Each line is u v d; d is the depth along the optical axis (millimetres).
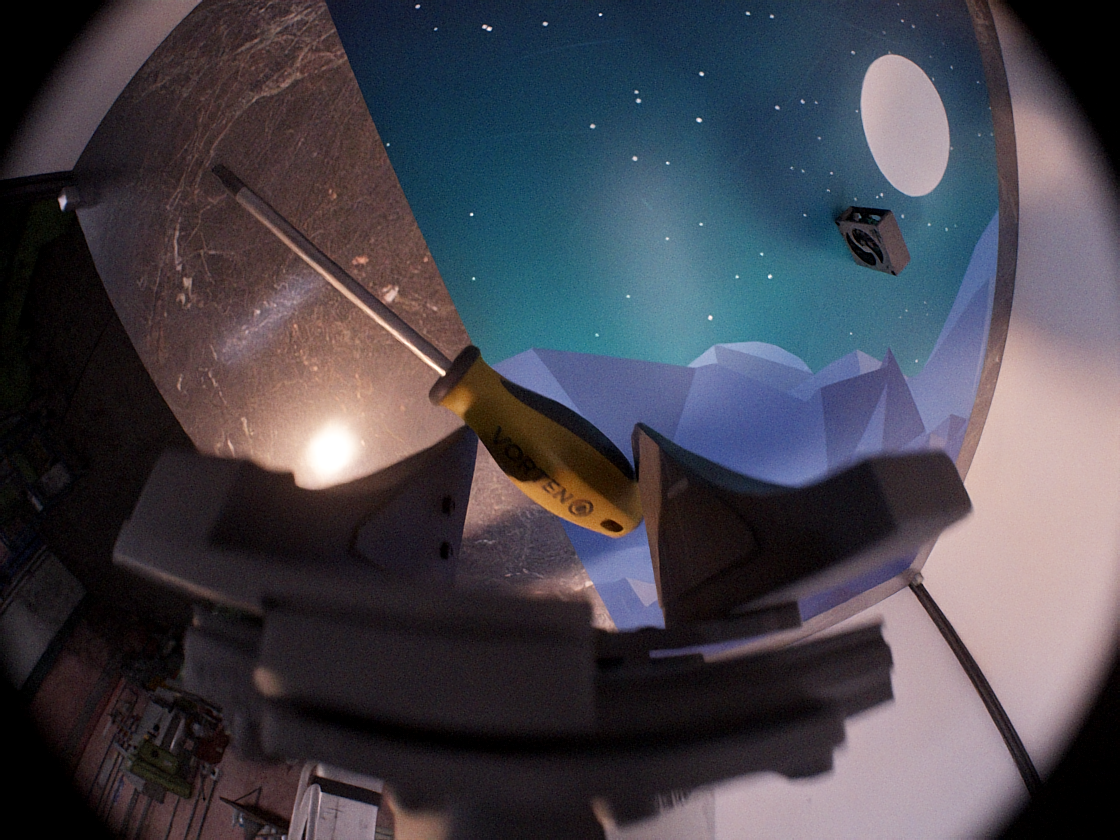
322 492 50
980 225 194
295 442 292
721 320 251
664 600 108
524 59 162
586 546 364
